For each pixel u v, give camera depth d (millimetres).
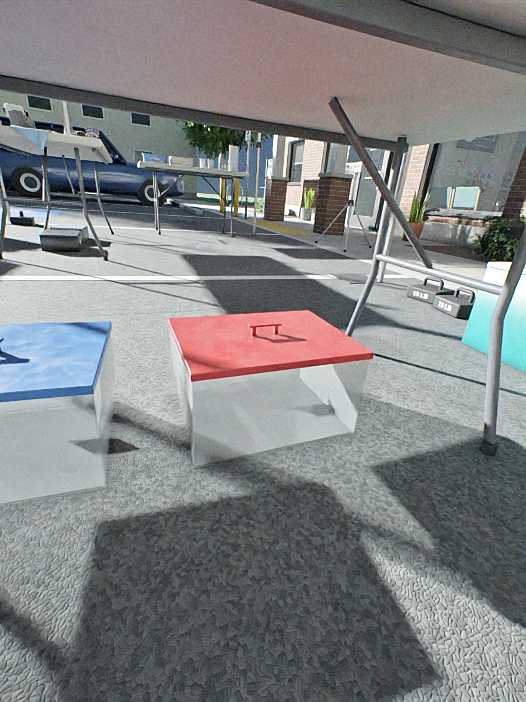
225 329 808
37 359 608
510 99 617
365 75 546
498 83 545
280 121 919
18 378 547
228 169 4358
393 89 602
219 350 698
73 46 535
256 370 648
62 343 674
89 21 447
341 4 325
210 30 438
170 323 817
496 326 757
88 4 405
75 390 539
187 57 532
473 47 384
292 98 699
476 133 898
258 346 731
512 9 351
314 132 989
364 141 1049
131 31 462
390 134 980
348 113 783
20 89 751
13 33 511
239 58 518
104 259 2462
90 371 583
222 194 9086
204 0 372
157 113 846
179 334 759
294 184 10528
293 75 569
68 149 2436
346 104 712
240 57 514
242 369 636
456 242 5453
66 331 729
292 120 895
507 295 731
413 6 347
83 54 564
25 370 571
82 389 541
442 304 1875
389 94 630
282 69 547
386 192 783
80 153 2702
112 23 445
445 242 5641
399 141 981
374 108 727
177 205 10187
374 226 7281
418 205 5420
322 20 337
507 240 3908
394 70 518
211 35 451
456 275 844
